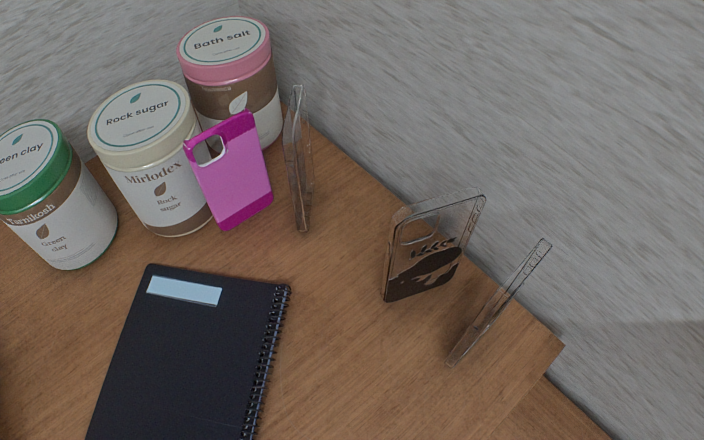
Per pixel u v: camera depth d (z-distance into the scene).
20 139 0.376
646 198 0.277
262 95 0.494
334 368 0.409
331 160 0.556
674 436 0.378
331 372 0.407
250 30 0.470
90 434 0.354
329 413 0.384
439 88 0.386
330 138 0.616
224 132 0.392
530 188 0.369
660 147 0.247
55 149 0.367
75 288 0.447
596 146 0.289
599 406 0.465
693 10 0.184
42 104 0.468
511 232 0.425
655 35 0.210
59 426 0.360
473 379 0.403
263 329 0.421
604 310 0.375
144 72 0.553
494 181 0.402
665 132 0.239
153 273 0.455
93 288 0.448
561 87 0.285
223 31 0.471
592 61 0.253
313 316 0.439
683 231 0.265
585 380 0.461
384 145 0.517
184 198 0.441
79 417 0.367
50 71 0.450
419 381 0.402
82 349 0.408
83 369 0.396
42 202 0.364
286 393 0.394
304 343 0.423
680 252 0.275
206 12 0.559
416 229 0.499
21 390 0.376
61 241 0.410
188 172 0.424
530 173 0.359
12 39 0.391
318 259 0.476
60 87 0.474
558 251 0.385
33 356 0.399
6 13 0.368
